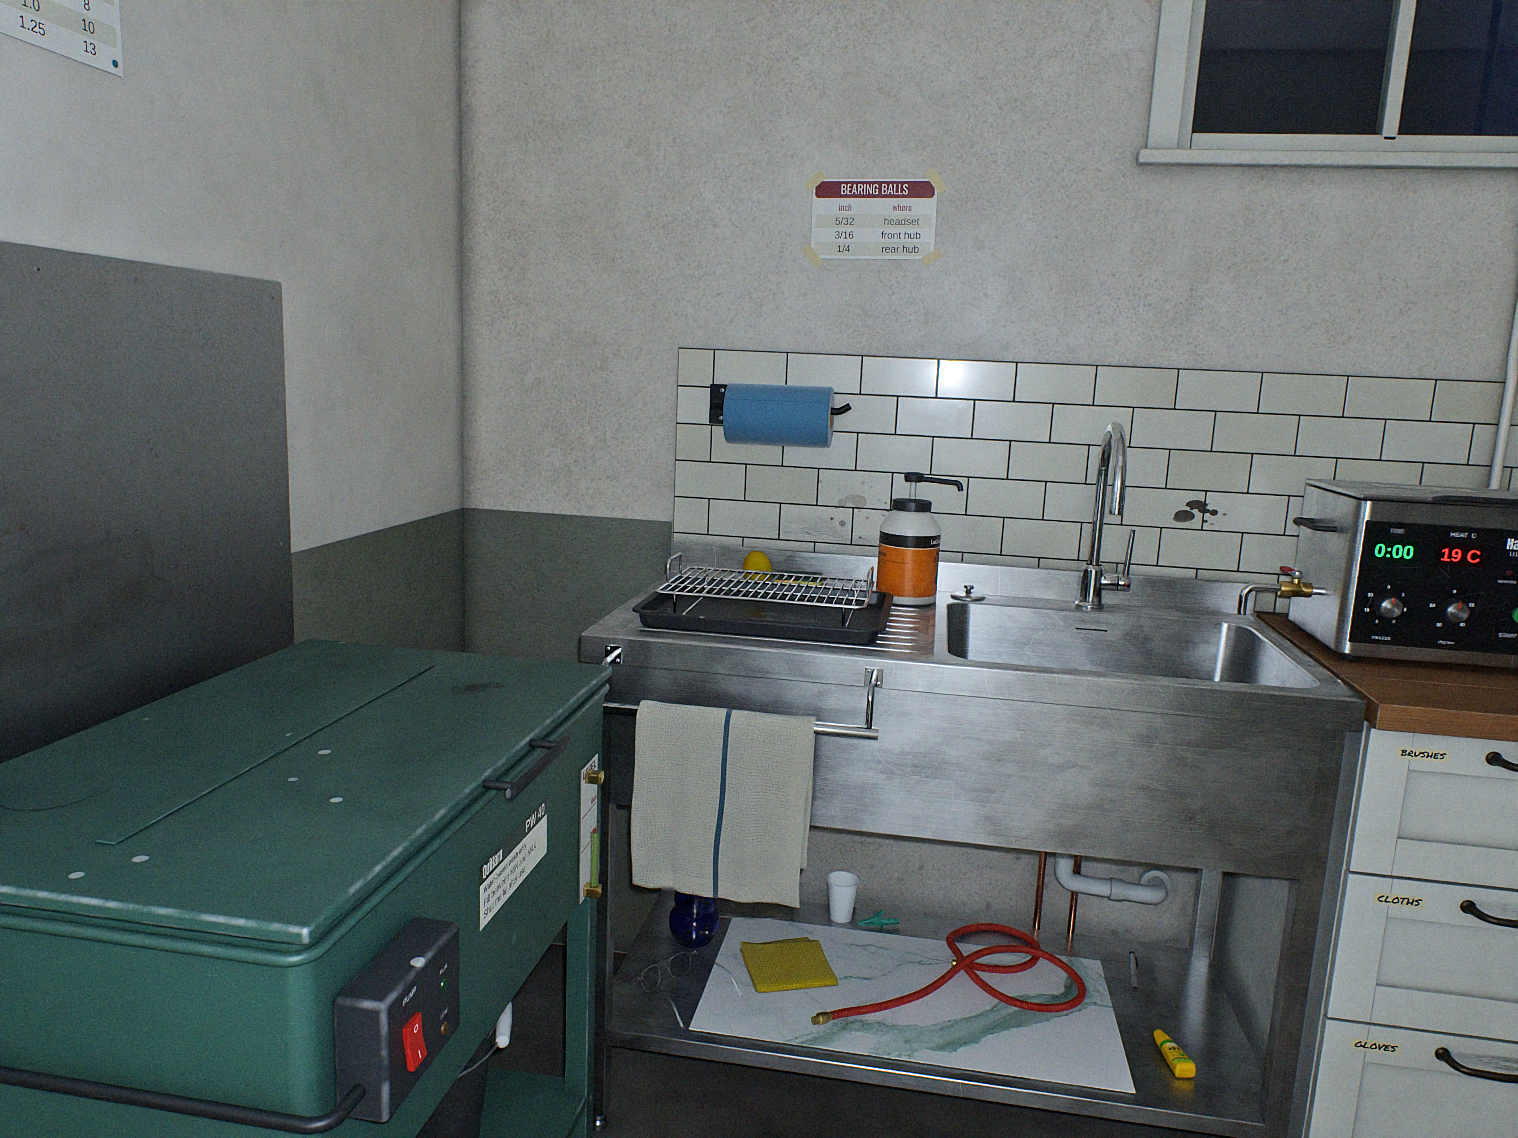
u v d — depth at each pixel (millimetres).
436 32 2032
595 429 2221
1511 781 1495
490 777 1138
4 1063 887
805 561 2169
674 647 1653
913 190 2037
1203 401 2007
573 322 2191
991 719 1595
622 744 1701
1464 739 1488
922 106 2010
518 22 2107
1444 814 1517
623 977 1968
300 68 1625
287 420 1656
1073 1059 1780
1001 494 2097
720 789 1605
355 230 1806
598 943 1787
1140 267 1994
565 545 2274
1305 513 1887
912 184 2035
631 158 2116
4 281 1139
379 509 1951
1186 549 2057
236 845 940
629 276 2156
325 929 850
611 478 2233
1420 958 1557
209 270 1458
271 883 875
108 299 1282
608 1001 1813
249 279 1537
